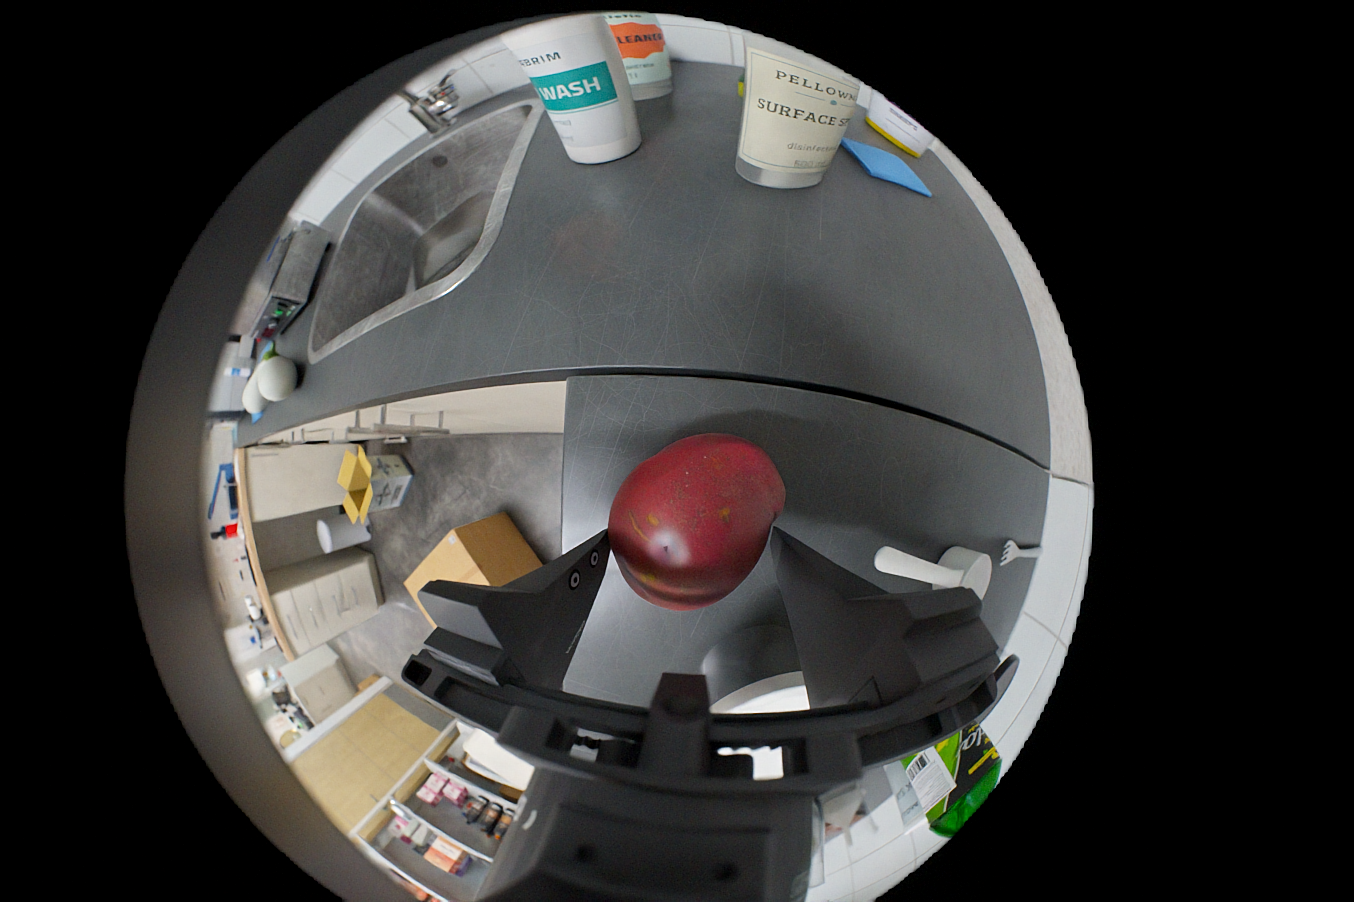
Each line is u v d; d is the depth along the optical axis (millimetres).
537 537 1201
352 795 633
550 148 130
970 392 88
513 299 162
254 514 688
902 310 98
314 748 790
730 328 135
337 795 555
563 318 156
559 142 127
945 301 80
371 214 228
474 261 162
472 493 1254
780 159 74
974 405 88
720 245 125
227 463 596
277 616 759
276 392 216
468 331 173
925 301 88
